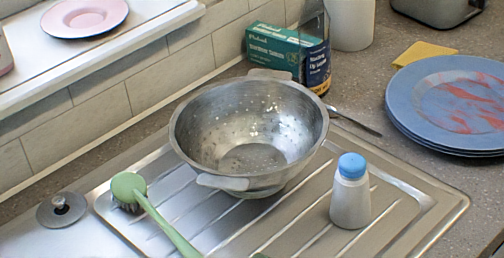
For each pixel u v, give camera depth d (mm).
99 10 1115
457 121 1075
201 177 887
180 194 1014
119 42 1048
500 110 1091
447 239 906
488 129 1054
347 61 1269
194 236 942
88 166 1072
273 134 1070
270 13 1310
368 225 937
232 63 1283
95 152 1099
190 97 1034
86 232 954
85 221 972
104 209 998
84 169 1067
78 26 1085
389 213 956
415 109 1090
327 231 936
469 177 999
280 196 997
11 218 989
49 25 1071
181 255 918
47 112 1019
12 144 997
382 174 1016
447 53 1248
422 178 999
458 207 946
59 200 972
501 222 924
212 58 1242
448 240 905
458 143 1008
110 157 1087
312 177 1025
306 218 958
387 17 1392
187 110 1024
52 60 1017
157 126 1145
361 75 1229
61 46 1049
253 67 1272
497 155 999
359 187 891
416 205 965
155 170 1061
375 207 967
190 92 1219
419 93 1135
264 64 1266
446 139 1018
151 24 1087
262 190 943
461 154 1007
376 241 916
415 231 918
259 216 964
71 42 1057
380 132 1095
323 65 1132
